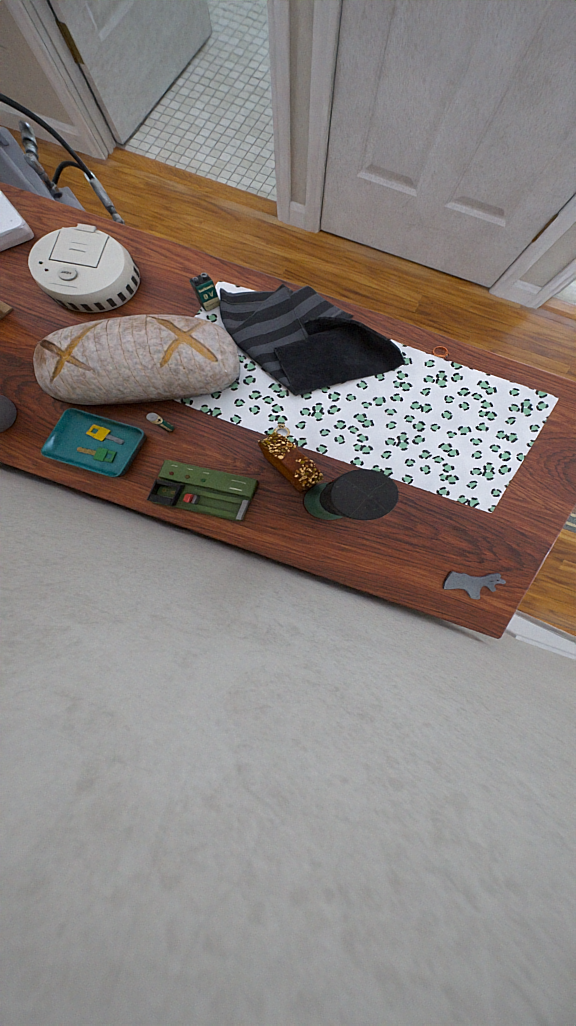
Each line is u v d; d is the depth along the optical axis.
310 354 0.377
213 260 0.399
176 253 0.399
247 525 0.378
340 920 0.064
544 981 0.066
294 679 0.149
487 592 0.376
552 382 0.394
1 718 0.081
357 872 0.075
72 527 0.262
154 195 1.254
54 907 0.053
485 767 0.133
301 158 1.012
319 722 0.124
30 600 0.138
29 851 0.058
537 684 0.284
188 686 0.118
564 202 0.890
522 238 1.019
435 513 0.381
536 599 1.169
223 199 1.256
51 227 0.399
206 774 0.086
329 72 0.791
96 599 0.158
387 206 1.067
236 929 0.058
